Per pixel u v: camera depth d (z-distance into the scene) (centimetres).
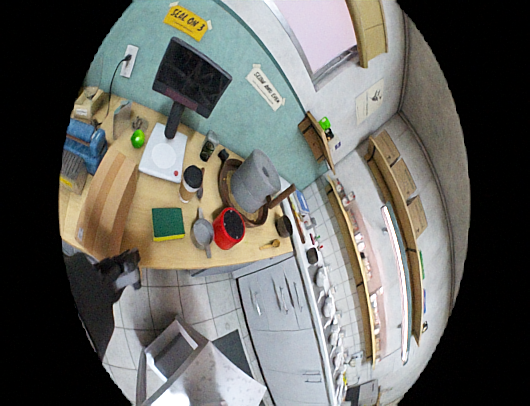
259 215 65.7
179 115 24.3
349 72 43.1
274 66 40.9
